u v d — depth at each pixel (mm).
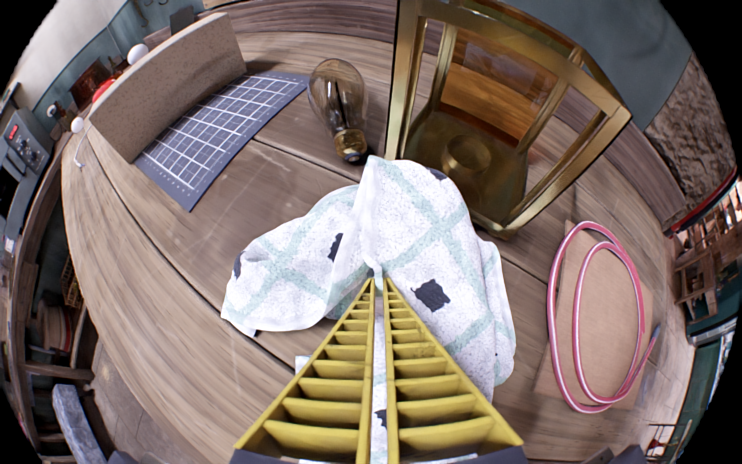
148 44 467
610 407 104
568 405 122
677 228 184
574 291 157
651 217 191
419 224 132
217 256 179
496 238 181
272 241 162
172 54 168
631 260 167
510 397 134
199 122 241
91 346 833
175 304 163
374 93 247
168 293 167
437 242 130
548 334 150
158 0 261
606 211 192
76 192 229
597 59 131
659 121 99
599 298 152
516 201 170
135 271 173
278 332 158
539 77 219
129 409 721
